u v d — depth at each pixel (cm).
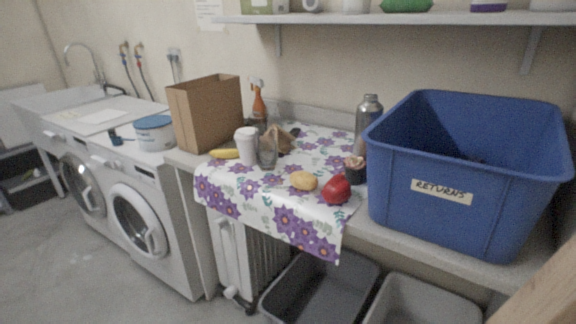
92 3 217.6
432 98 107.7
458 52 105.1
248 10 126.2
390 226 79.2
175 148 141.4
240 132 108.8
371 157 73.3
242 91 169.8
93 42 238.4
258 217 98.4
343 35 125.2
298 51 139.9
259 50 152.0
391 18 88.8
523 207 58.7
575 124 87.0
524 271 66.1
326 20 99.9
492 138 101.5
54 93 244.2
